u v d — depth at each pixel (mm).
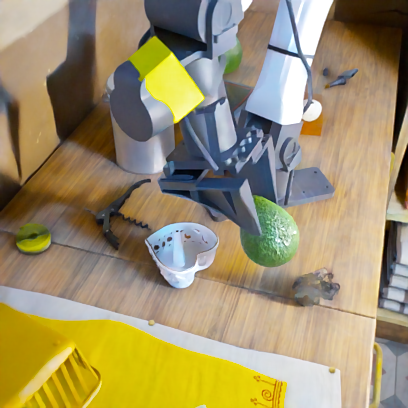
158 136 841
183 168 588
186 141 581
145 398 567
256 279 708
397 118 1311
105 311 660
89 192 845
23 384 485
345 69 1160
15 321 539
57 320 642
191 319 659
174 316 663
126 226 786
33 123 859
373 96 1072
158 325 642
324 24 1344
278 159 733
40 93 862
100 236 770
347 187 854
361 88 1097
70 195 839
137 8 1153
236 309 671
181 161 583
